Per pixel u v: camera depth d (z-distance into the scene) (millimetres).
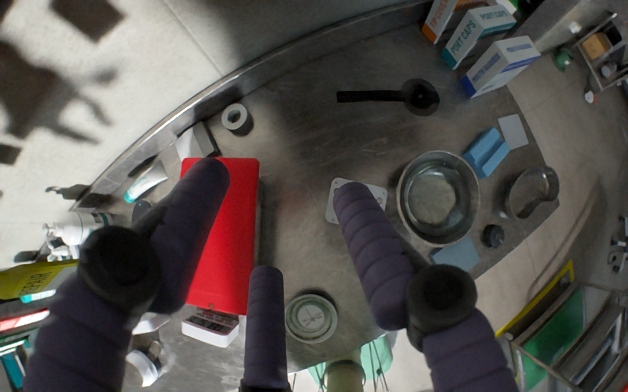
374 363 1050
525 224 408
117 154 388
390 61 442
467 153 400
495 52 295
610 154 1149
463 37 343
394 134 435
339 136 440
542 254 1182
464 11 337
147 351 427
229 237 353
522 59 278
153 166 449
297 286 431
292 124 447
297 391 1237
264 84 455
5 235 244
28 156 201
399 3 382
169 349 439
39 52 112
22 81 115
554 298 1151
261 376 58
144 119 360
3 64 74
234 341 432
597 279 1111
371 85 442
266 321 74
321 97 446
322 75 449
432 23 395
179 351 438
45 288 65
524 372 928
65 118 222
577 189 1177
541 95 1231
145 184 436
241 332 432
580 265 1142
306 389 1235
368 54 446
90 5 124
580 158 1184
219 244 353
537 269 1180
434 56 438
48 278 60
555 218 1186
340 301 425
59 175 298
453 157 370
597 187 1156
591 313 1094
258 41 349
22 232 299
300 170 441
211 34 283
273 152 446
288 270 433
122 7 157
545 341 945
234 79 391
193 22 245
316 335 411
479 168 394
